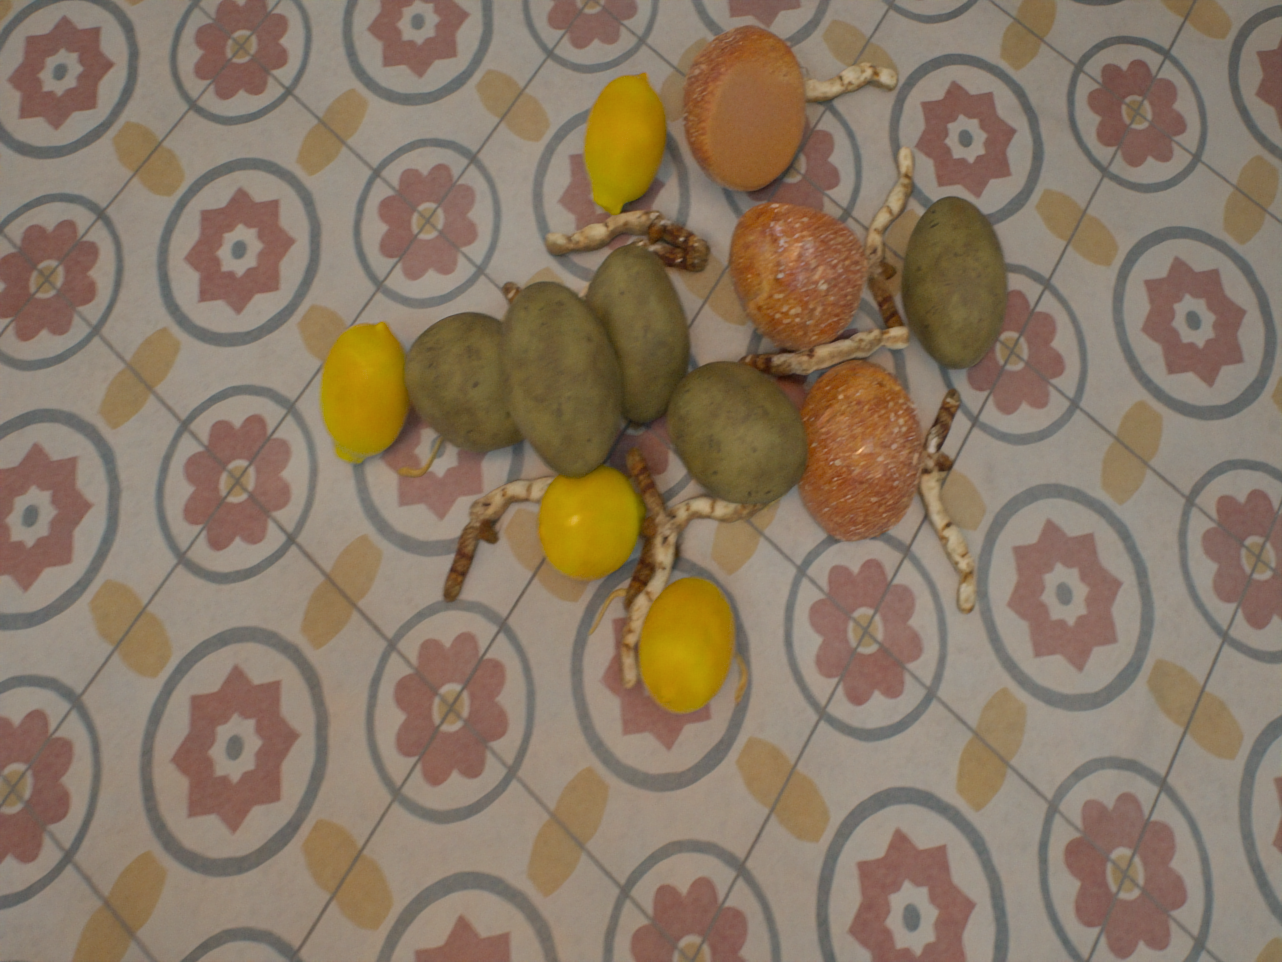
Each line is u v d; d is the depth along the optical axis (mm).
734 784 552
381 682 564
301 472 597
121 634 569
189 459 598
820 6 695
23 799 544
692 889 537
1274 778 558
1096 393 619
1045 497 600
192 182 649
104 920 528
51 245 635
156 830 541
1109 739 562
